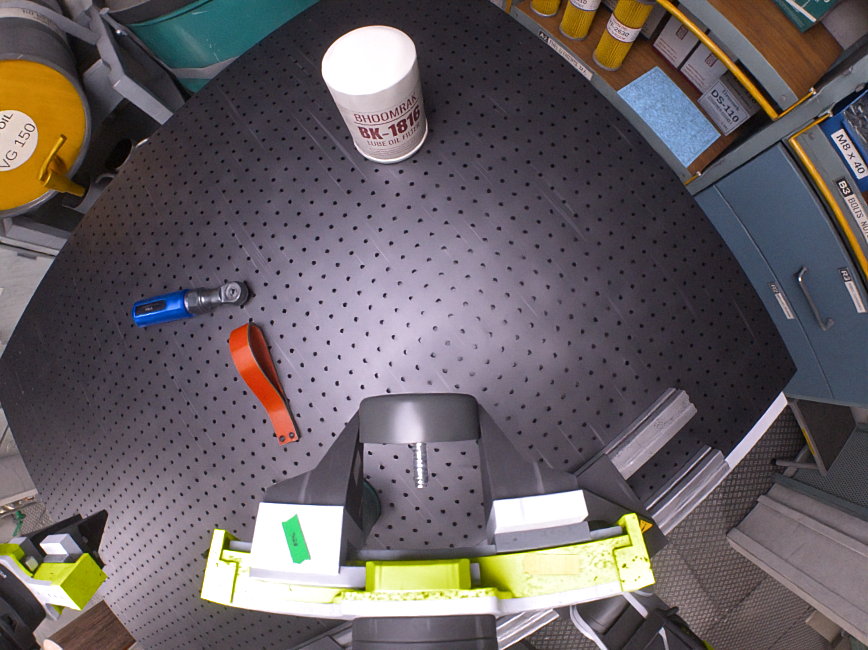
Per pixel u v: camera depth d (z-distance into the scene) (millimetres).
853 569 598
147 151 522
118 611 499
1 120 328
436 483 480
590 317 478
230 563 125
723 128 763
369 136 422
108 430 509
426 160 495
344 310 494
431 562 112
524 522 131
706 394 466
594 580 120
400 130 420
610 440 471
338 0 515
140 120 892
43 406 520
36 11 329
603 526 390
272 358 496
